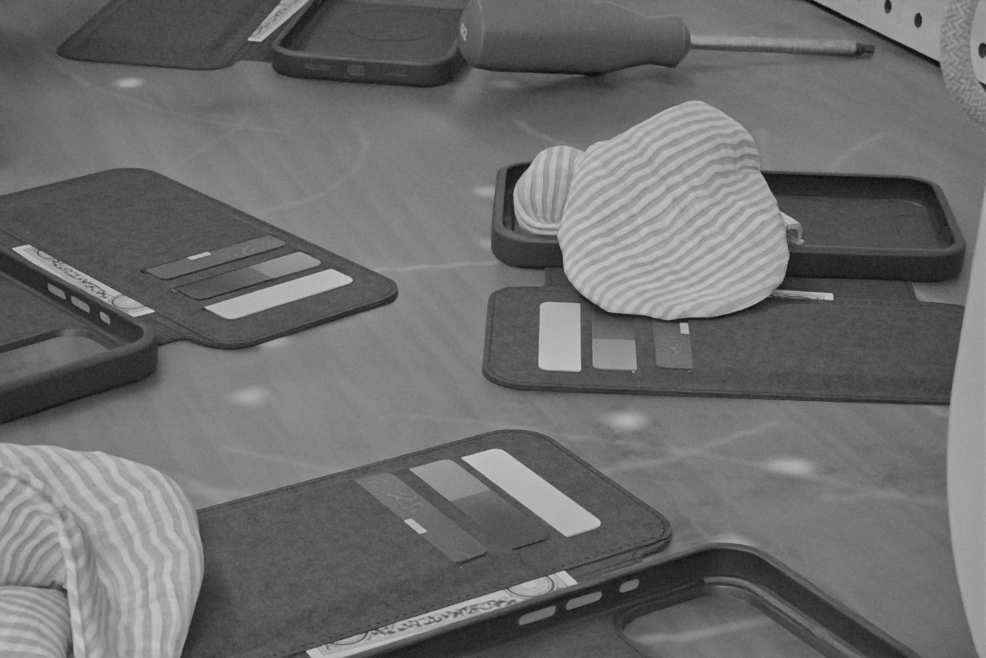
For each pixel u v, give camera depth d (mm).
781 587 528
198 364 650
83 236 729
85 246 723
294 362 654
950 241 744
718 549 534
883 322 681
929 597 537
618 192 705
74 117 853
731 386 643
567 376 646
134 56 924
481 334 676
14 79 894
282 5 1002
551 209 735
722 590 536
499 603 527
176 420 616
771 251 700
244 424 615
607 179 707
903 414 631
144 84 894
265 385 638
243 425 614
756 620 525
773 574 529
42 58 921
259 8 994
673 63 922
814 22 1002
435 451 599
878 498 584
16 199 767
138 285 699
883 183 786
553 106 883
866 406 636
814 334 671
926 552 558
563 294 702
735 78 923
